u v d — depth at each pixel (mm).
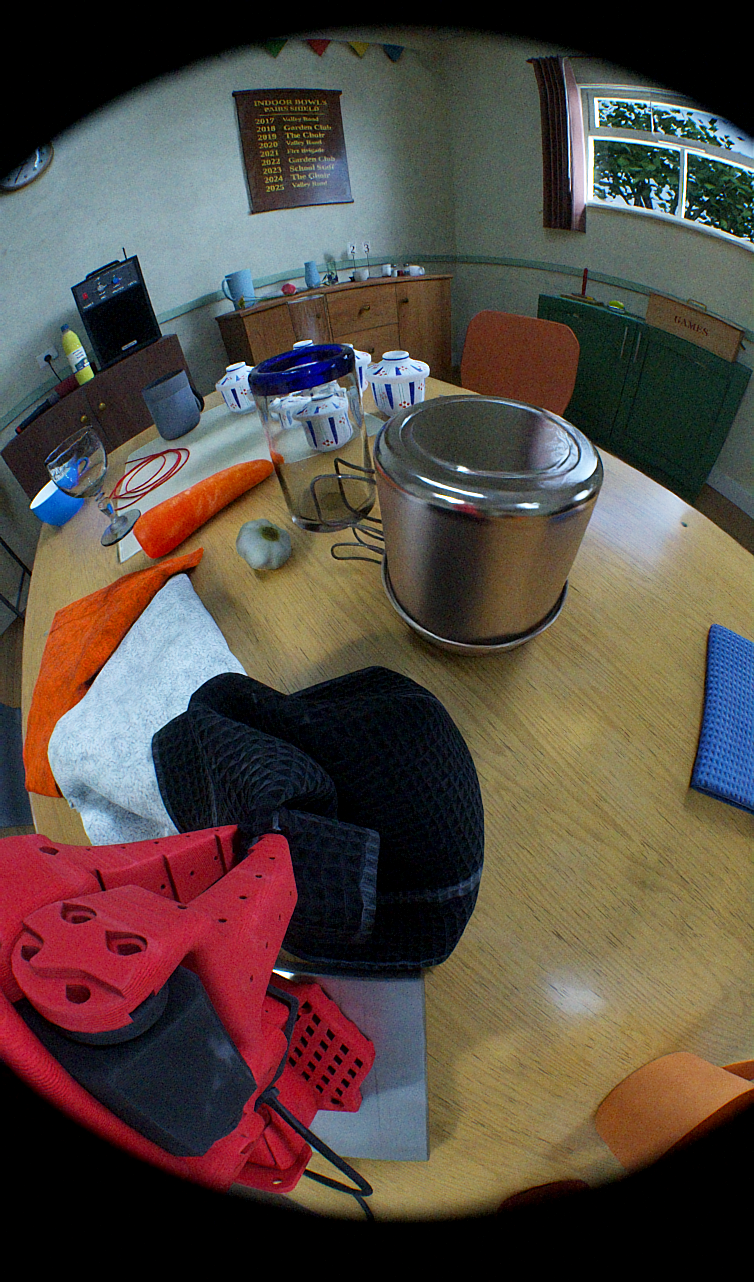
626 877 147
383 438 160
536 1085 73
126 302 748
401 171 1014
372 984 117
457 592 176
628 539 290
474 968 130
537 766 193
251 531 266
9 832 674
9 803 352
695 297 879
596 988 109
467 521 137
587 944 128
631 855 154
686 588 255
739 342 747
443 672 232
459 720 214
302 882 91
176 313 1110
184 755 162
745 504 1365
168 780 155
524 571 158
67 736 152
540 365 835
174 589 254
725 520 1344
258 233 1024
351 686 219
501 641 209
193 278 1030
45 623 291
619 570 270
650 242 816
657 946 115
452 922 138
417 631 237
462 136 795
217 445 453
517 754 199
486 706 217
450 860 148
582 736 200
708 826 151
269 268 1228
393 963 131
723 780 157
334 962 133
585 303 1211
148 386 436
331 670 239
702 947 104
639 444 1468
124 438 1091
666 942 115
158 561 320
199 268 1006
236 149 518
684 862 142
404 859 152
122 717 171
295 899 70
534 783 188
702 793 163
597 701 211
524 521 132
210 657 215
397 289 1371
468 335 892
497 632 200
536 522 133
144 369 960
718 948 99
